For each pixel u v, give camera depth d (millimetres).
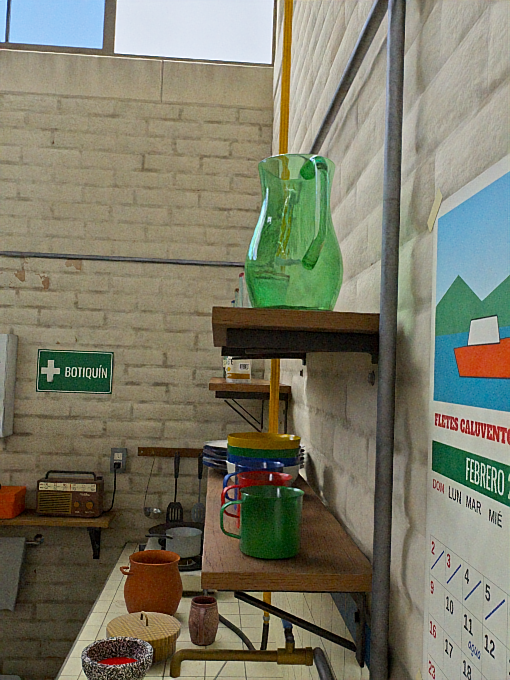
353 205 1132
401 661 758
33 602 2987
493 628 498
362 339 872
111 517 2891
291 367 1951
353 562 837
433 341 662
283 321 798
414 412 734
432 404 658
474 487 545
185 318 3085
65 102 3092
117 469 2981
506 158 509
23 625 2974
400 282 811
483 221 548
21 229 3054
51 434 3026
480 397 540
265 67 3163
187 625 2067
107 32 3168
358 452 1009
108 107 3105
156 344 3072
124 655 1684
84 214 3076
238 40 3232
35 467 3014
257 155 3142
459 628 565
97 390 3036
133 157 3103
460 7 641
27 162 3074
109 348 3060
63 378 3028
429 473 658
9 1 3155
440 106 687
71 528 3013
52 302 3047
